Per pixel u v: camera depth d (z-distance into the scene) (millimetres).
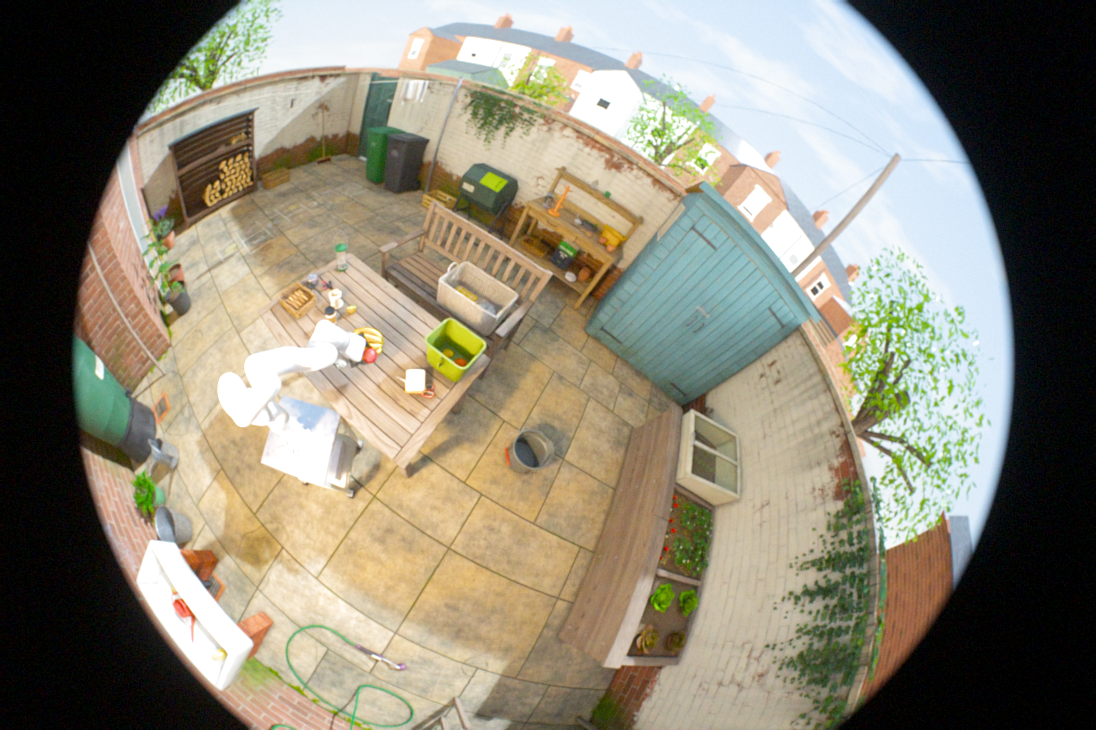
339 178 2886
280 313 978
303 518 1015
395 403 1096
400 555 1213
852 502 674
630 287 2551
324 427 936
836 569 493
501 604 1269
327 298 1177
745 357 2398
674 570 1321
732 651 651
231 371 1114
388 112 2690
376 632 812
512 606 1285
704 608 1112
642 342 2900
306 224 2153
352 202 2702
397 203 3078
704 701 428
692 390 2997
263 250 1697
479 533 1523
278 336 924
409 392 1122
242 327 1301
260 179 2050
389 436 1008
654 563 1257
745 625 750
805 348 1709
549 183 2894
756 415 1969
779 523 1119
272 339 1443
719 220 1743
